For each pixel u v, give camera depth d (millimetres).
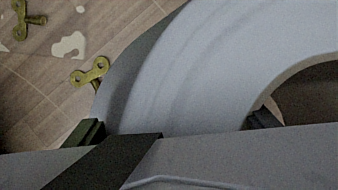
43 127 479
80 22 438
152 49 126
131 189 52
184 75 126
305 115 222
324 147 60
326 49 138
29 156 71
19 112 481
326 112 203
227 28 130
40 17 435
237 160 58
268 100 416
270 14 134
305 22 137
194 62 127
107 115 154
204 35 128
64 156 69
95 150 65
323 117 208
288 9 135
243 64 131
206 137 71
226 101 129
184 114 126
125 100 127
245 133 71
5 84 476
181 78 126
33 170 64
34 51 457
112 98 156
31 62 462
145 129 123
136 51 159
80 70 451
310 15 137
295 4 136
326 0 139
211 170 56
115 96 150
